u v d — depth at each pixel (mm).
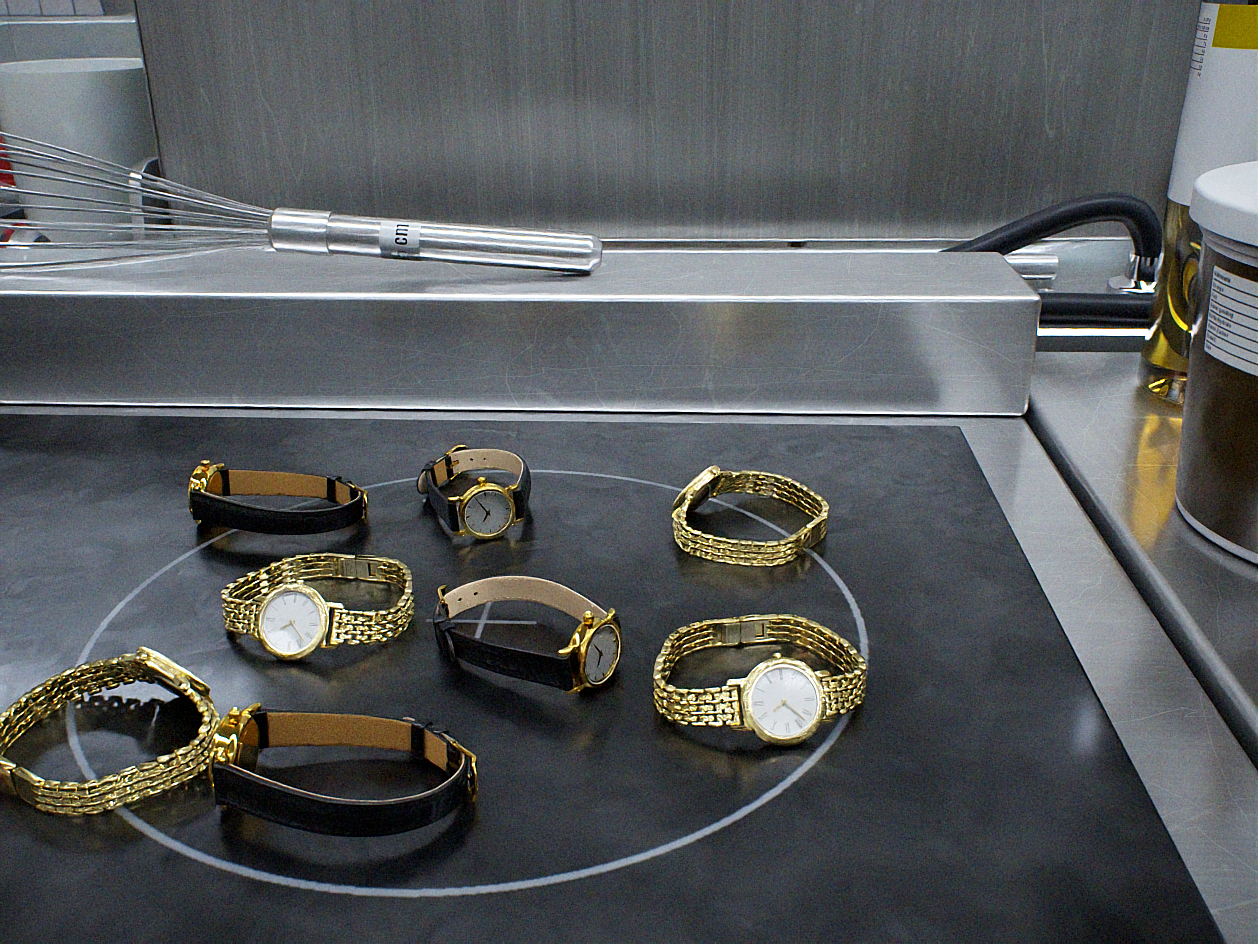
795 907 309
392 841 334
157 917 310
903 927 303
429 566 482
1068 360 705
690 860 325
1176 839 340
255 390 662
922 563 478
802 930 302
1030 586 460
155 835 338
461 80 891
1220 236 455
